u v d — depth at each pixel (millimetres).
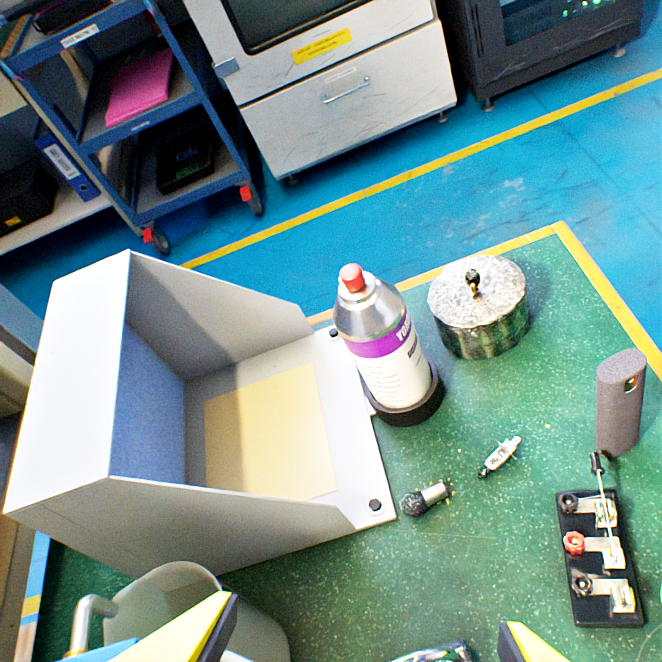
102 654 302
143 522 467
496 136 2084
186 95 1910
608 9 1914
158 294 628
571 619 447
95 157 2606
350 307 489
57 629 598
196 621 127
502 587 478
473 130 2153
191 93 1907
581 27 1944
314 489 586
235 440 658
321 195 2237
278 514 496
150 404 625
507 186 1908
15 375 666
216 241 2295
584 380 563
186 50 2196
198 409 708
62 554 654
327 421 631
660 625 426
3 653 581
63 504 426
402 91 2037
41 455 445
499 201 1878
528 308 612
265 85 1940
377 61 1944
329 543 553
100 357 492
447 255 1813
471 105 2254
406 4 1825
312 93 1988
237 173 2153
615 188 1740
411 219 1973
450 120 2242
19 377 671
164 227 2495
